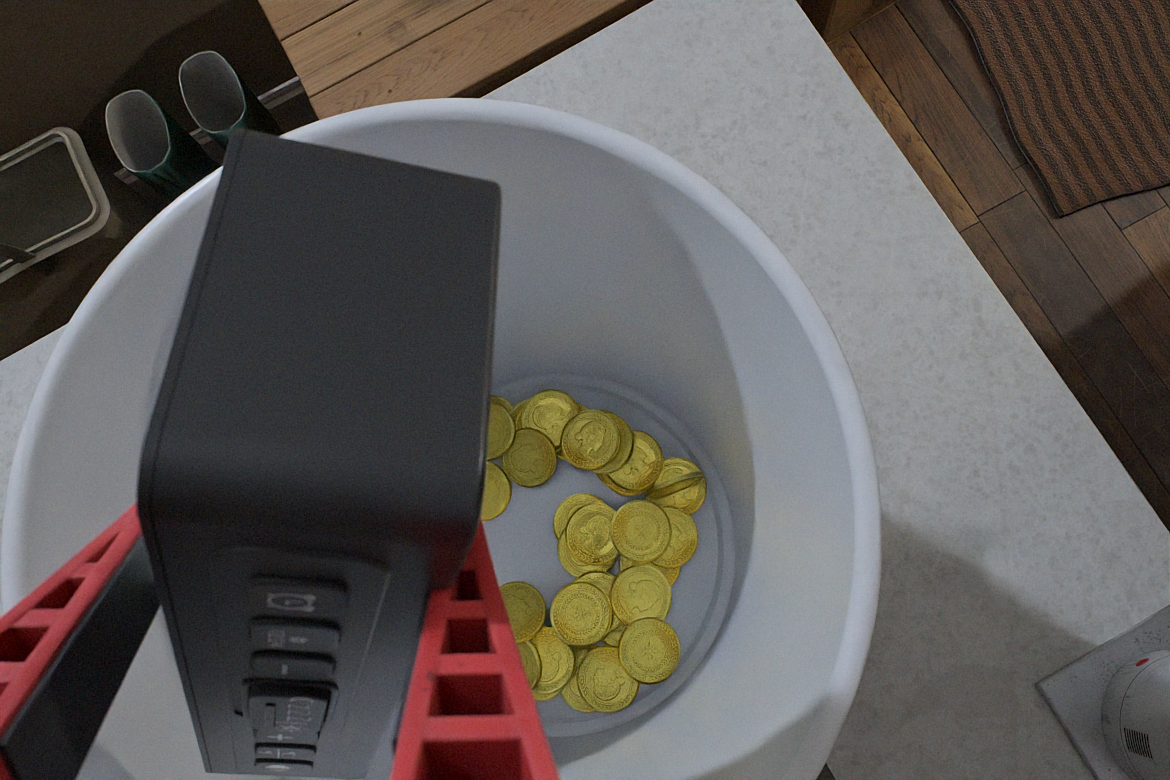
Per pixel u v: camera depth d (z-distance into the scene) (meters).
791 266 0.321
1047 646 0.630
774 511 0.471
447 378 0.133
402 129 0.353
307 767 0.241
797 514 0.408
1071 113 1.593
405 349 0.133
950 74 1.634
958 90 1.627
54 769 0.128
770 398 0.410
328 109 1.227
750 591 0.548
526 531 0.671
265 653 0.163
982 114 1.614
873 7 1.638
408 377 0.131
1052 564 0.640
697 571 0.654
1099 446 0.653
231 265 0.133
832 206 0.708
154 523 0.120
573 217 0.413
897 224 0.700
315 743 0.223
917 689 0.631
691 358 0.510
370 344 0.132
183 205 0.347
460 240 0.147
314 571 0.133
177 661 0.170
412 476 0.124
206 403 0.121
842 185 0.711
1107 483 0.648
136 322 0.363
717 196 0.328
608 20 1.272
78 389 0.348
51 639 0.133
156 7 1.326
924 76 1.638
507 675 0.125
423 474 0.124
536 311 0.557
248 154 0.144
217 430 0.119
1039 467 0.654
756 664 0.438
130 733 0.346
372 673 0.178
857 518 0.303
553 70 0.754
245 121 1.365
